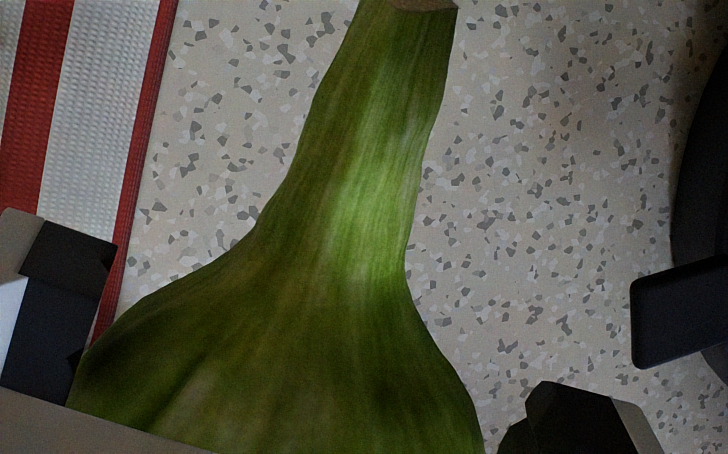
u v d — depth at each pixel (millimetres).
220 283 121
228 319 117
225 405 109
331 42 230
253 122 231
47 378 108
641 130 263
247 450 107
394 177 116
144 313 122
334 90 112
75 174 220
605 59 253
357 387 114
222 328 116
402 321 124
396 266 124
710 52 262
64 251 110
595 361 285
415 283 258
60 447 67
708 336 241
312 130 115
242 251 124
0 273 100
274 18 224
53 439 68
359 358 117
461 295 263
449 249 258
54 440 68
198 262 238
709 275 235
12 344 106
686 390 300
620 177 266
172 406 110
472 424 128
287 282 118
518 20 242
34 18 206
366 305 120
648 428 127
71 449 68
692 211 265
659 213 274
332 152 114
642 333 235
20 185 217
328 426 110
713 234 256
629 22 252
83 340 106
